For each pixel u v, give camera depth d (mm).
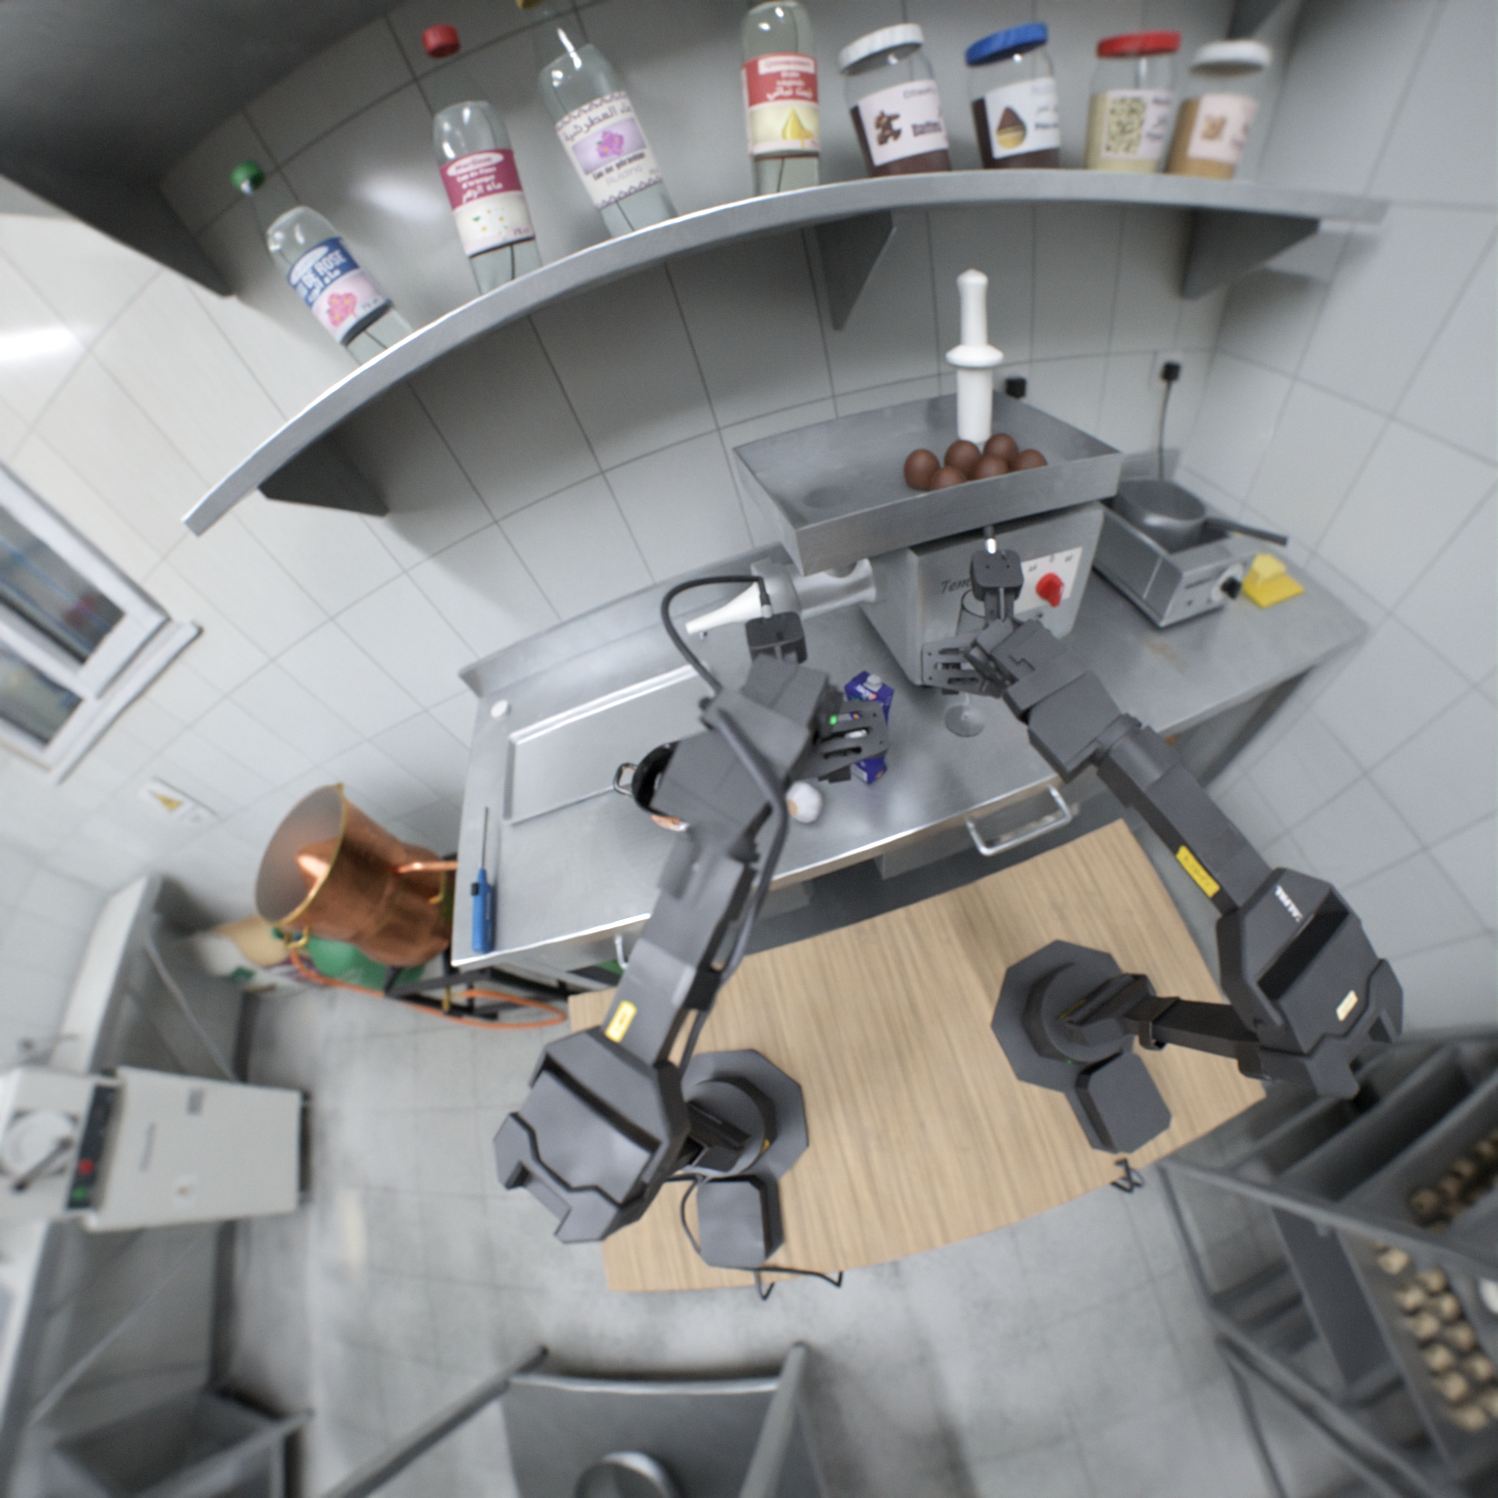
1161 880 1141
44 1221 424
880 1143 509
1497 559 278
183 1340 666
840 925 1186
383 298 338
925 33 247
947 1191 450
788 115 260
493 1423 666
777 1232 464
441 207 344
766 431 703
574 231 413
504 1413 591
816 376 639
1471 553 310
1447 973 422
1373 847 588
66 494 378
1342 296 325
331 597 723
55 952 917
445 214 353
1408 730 483
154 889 1106
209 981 1530
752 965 693
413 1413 679
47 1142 492
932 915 662
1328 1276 310
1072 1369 539
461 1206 1097
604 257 296
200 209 236
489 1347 813
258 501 545
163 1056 1175
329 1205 1128
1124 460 791
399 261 379
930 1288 759
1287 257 363
